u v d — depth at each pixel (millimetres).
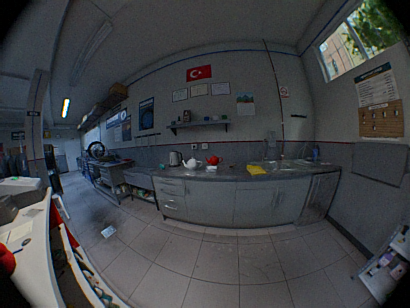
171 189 1030
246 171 892
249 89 1185
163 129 1575
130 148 1851
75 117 2192
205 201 953
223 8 476
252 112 1228
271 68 1030
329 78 513
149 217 1186
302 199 706
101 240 517
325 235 413
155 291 251
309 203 651
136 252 572
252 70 1115
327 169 564
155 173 1003
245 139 1308
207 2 396
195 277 431
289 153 1172
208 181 912
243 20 627
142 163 1806
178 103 1453
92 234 520
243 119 1275
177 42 1066
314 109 934
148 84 1539
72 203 801
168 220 1183
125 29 502
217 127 1374
